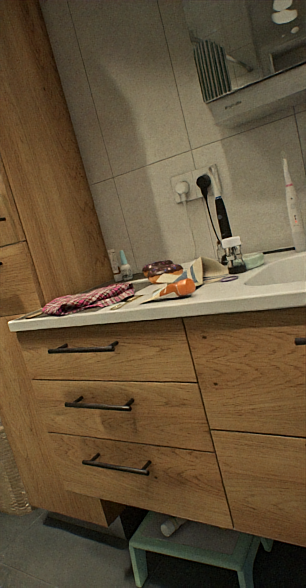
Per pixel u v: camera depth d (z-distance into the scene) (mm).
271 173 1111
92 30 1274
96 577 1282
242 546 1082
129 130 1303
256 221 1169
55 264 1277
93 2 1247
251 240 1192
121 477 1038
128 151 1326
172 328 827
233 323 752
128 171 1346
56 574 1333
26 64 1272
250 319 732
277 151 1088
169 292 831
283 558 1184
